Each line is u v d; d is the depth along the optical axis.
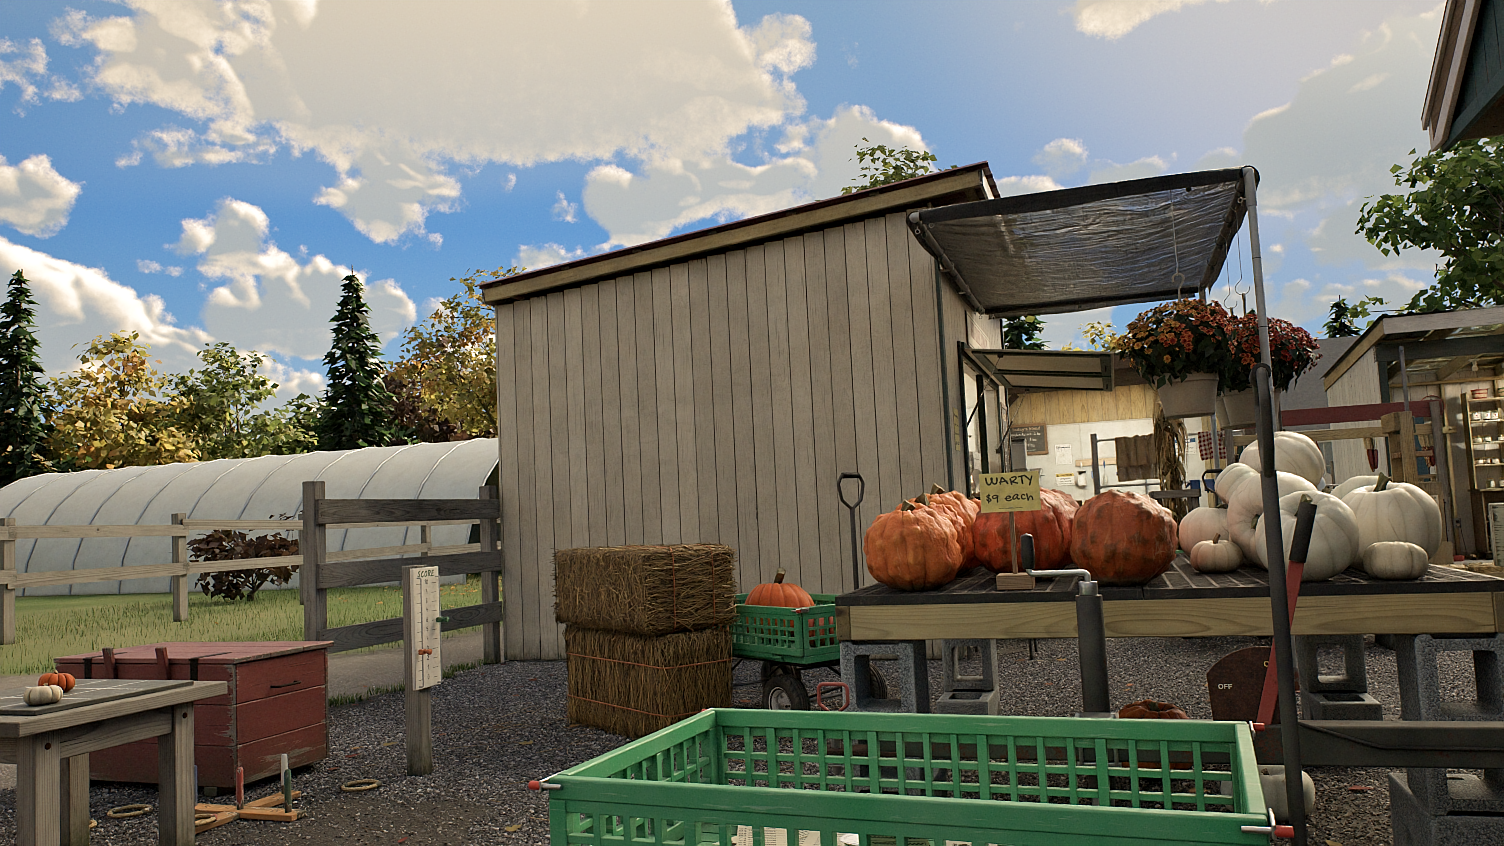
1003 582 2.709
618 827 1.735
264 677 3.970
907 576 2.751
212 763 3.831
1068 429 14.711
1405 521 2.596
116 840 3.312
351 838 3.236
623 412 7.279
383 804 3.625
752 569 6.903
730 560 4.552
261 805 3.598
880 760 1.953
